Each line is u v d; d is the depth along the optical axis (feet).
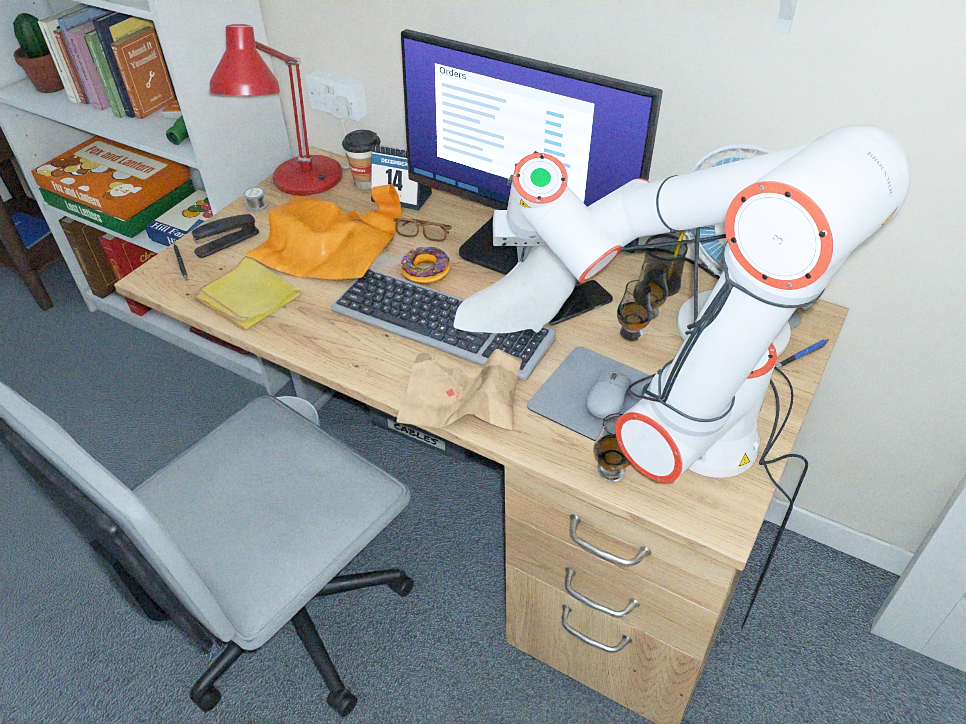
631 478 4.235
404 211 6.118
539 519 4.701
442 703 5.803
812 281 2.599
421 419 4.559
